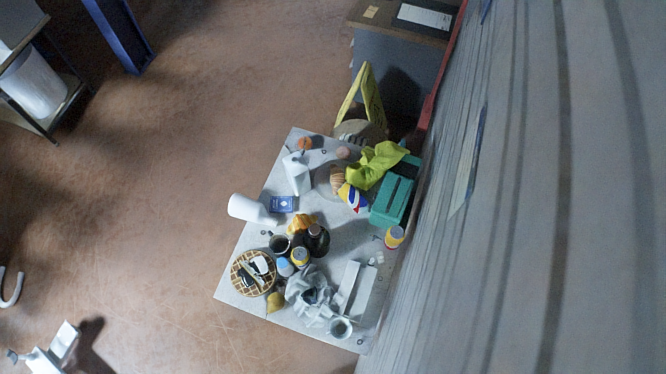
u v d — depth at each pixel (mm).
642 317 132
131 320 1899
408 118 2471
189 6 3105
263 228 1351
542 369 205
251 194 2238
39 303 1921
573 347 175
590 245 194
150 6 3151
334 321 1138
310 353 1831
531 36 442
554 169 280
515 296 282
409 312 795
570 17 308
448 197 778
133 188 2272
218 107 2544
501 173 441
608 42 222
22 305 1910
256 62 2732
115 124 2513
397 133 2418
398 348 762
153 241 2110
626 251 157
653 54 165
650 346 123
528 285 265
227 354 1828
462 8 1341
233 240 2110
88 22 3125
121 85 2688
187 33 2925
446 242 648
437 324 510
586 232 203
